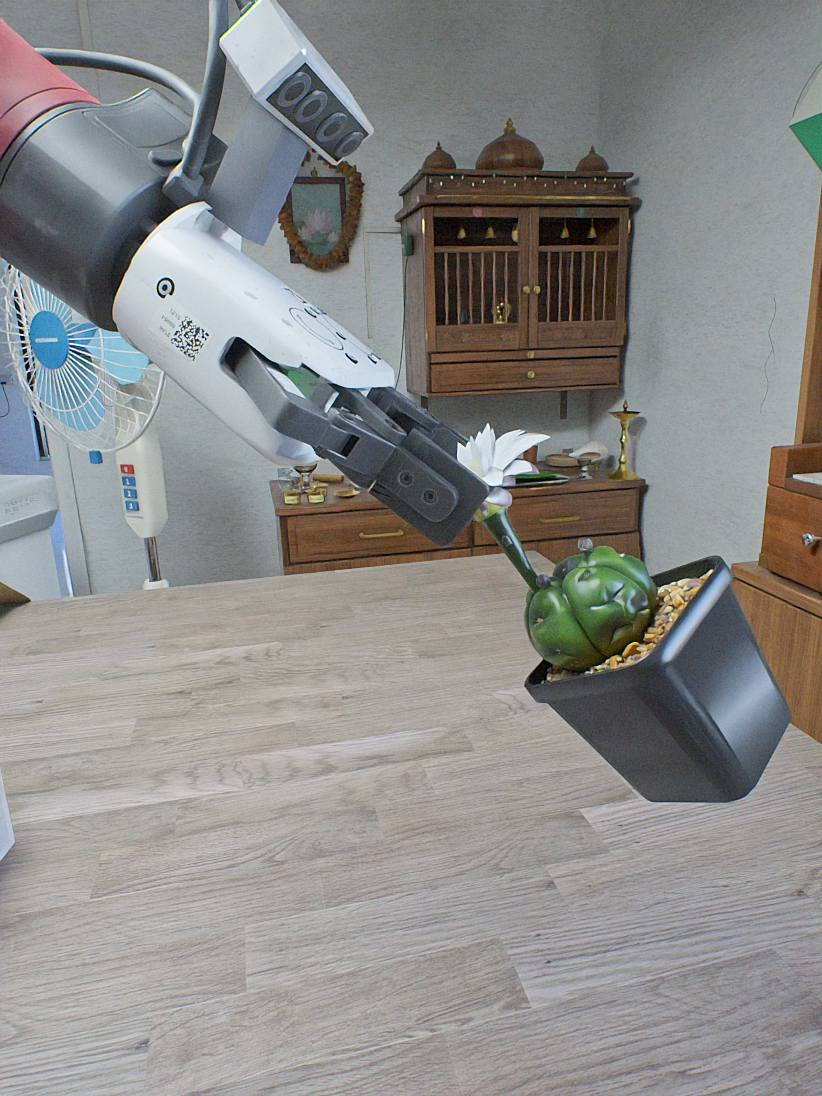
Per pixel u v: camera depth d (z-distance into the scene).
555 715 0.794
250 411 0.283
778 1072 0.405
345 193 2.193
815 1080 0.400
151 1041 0.435
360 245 2.258
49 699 0.869
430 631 1.034
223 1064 0.420
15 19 1.923
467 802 0.650
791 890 0.536
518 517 2.116
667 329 2.053
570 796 0.653
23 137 0.293
